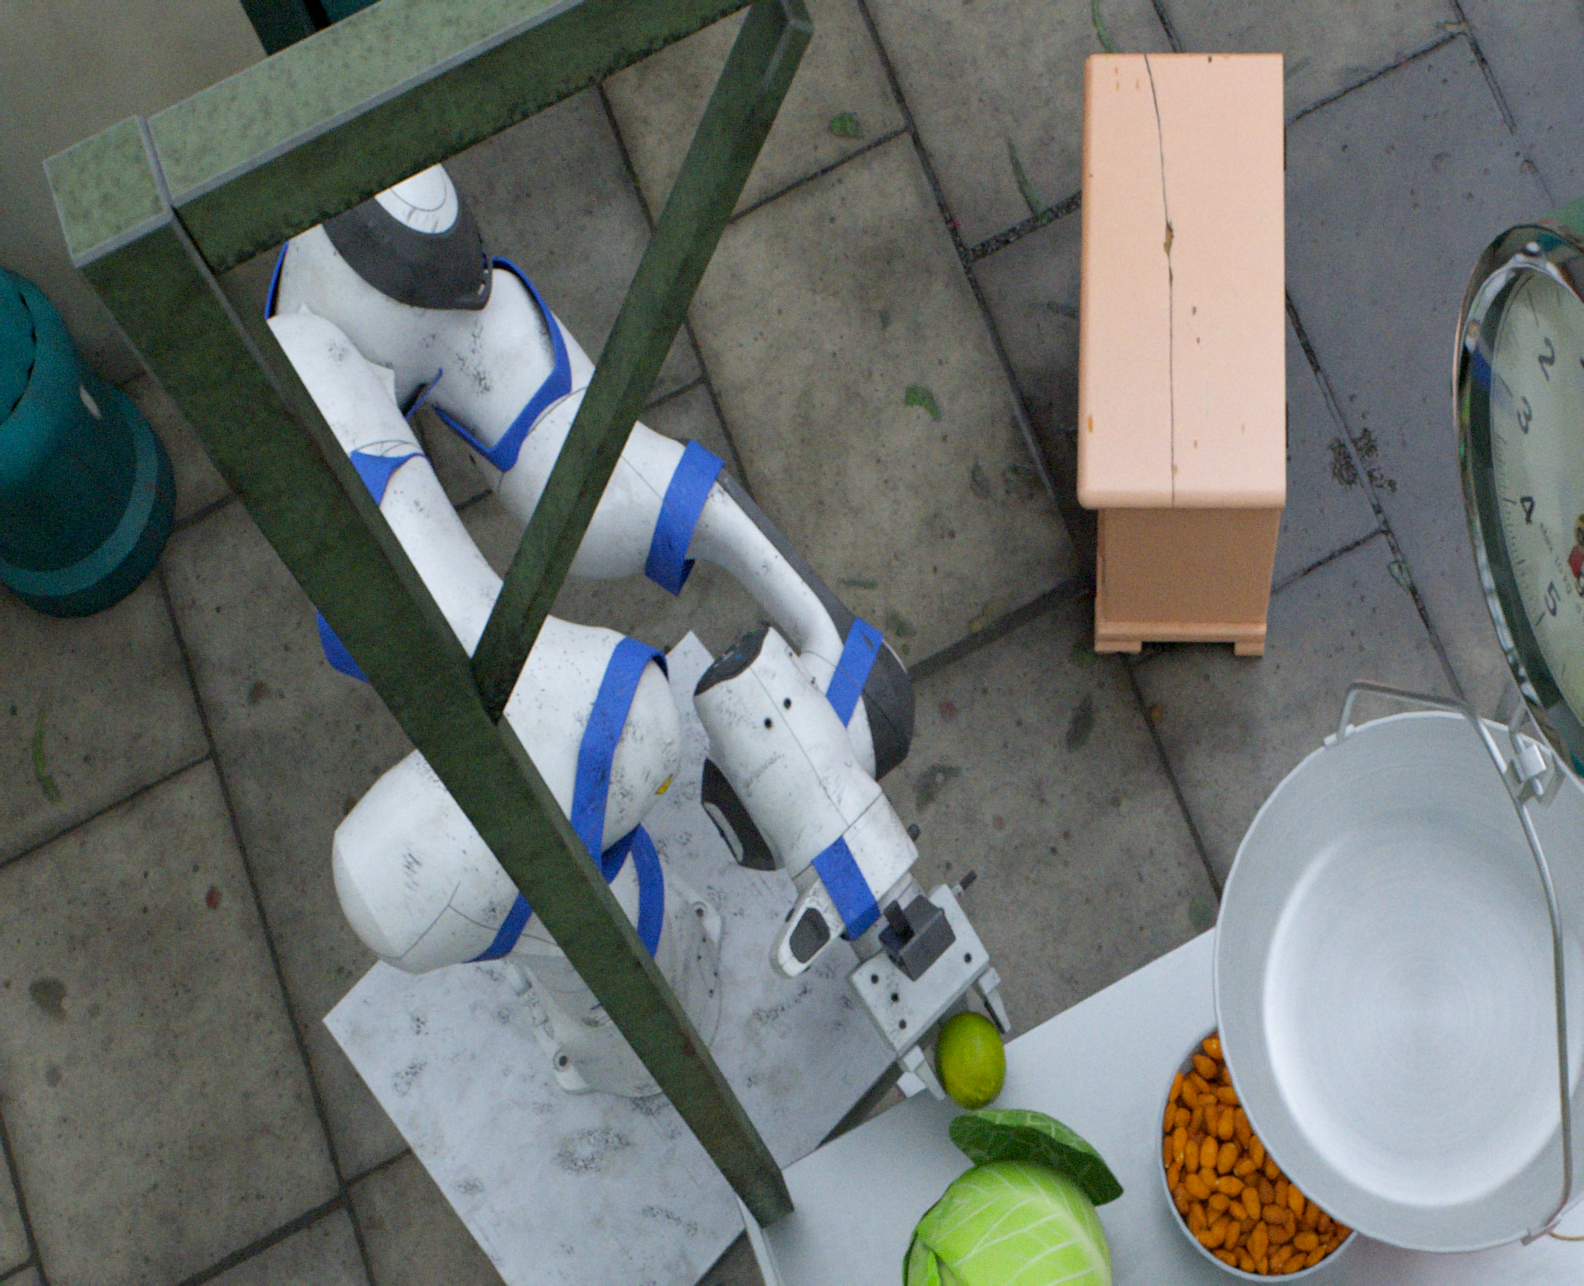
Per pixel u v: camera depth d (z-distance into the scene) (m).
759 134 0.538
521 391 1.248
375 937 1.142
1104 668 2.391
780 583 1.320
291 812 2.383
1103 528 2.264
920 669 2.397
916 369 2.475
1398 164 2.513
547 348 1.258
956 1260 1.218
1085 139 2.166
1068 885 2.340
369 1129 2.304
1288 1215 1.330
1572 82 2.529
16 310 2.167
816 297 2.498
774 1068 1.496
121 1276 2.278
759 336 2.489
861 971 1.278
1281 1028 1.202
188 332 0.493
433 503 1.150
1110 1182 1.324
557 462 0.635
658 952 1.371
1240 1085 1.134
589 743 1.131
